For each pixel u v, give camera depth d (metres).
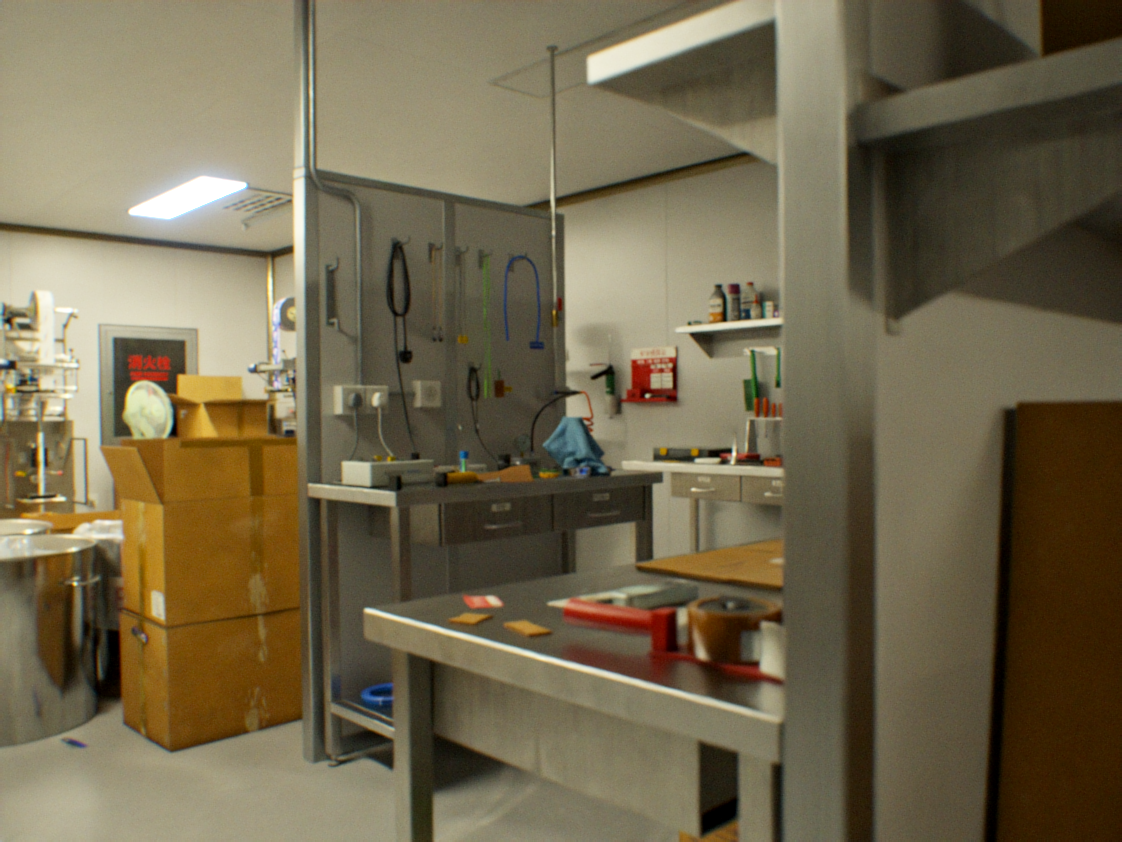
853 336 0.750
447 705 1.236
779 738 0.791
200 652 3.019
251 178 5.369
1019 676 0.918
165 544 2.944
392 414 3.054
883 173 0.785
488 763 2.857
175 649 2.962
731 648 0.948
